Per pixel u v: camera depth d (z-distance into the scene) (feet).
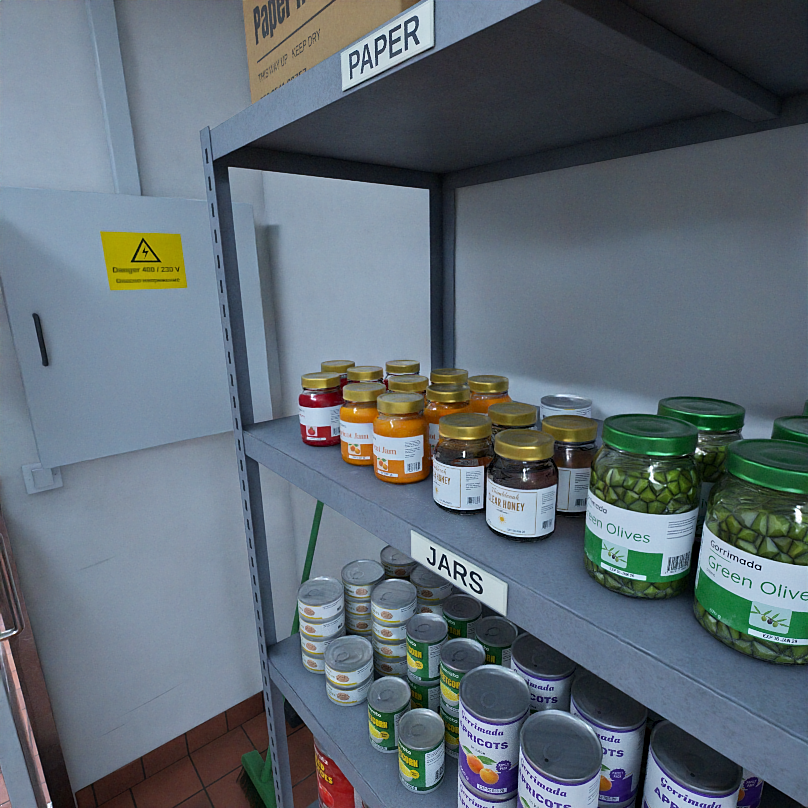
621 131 2.525
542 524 1.611
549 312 3.120
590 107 2.140
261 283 5.837
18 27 4.149
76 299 4.383
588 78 1.813
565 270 2.985
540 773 1.709
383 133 2.486
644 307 2.672
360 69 1.531
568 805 1.698
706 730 1.082
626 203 2.645
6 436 4.604
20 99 4.238
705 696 1.070
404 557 3.482
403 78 1.783
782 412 2.286
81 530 5.136
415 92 1.924
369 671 2.918
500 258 3.330
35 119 4.322
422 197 3.776
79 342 4.456
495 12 1.156
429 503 1.926
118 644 5.579
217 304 5.144
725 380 2.440
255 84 2.520
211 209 2.605
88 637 5.369
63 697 5.324
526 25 1.412
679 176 2.432
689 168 2.393
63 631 5.205
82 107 4.507
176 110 4.972
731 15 1.375
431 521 1.787
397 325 4.275
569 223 2.911
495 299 3.424
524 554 1.570
